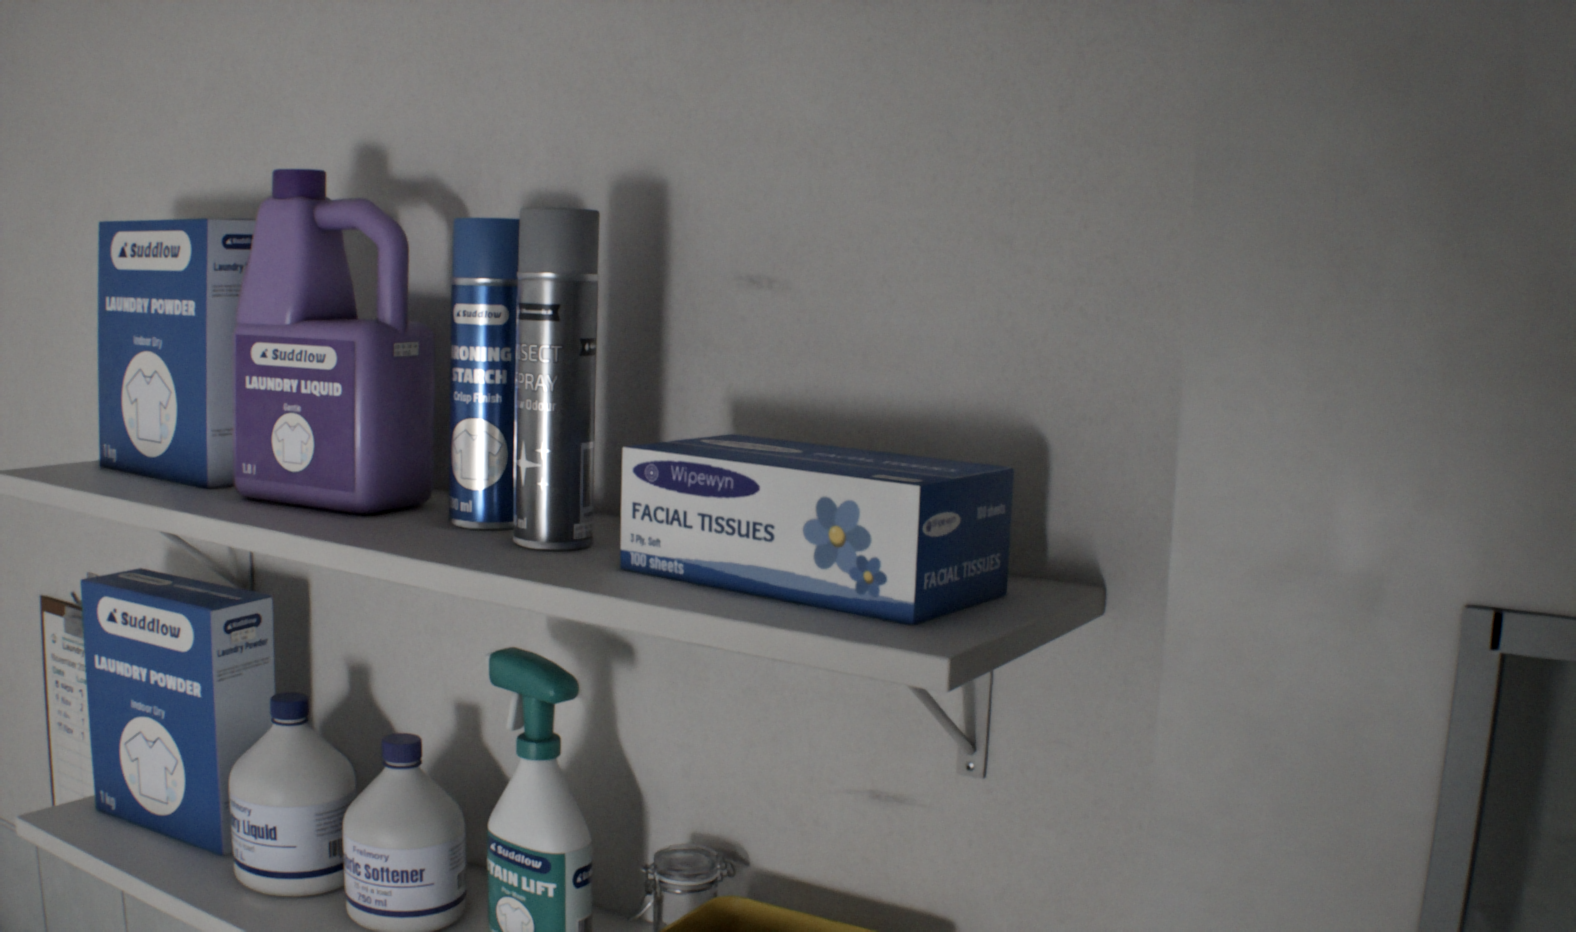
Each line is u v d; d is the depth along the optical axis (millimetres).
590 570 1011
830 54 1090
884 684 1114
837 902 1154
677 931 1073
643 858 1253
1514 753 876
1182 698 801
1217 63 759
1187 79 952
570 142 1224
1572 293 680
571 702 1279
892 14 1060
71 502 1254
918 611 889
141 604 1345
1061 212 1008
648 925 1248
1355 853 759
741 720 1186
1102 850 1033
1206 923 804
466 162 1287
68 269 1635
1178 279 969
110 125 1570
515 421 1080
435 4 1292
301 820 1243
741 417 1160
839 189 1096
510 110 1256
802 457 979
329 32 1368
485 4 1261
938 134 1050
